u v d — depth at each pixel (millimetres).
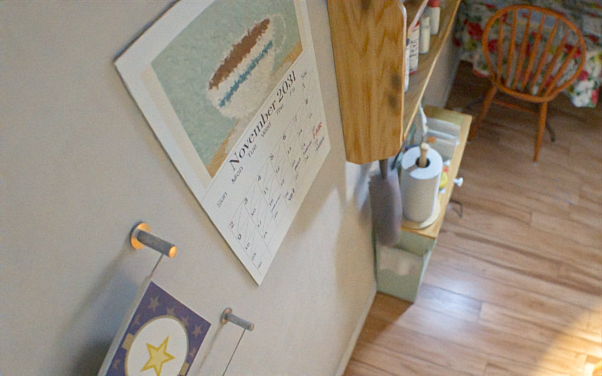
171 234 378
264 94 460
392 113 689
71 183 240
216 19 330
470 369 1629
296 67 512
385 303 1819
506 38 1695
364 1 511
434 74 1743
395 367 1665
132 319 290
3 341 190
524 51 1593
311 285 892
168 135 326
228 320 529
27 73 173
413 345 1709
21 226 201
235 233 494
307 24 498
